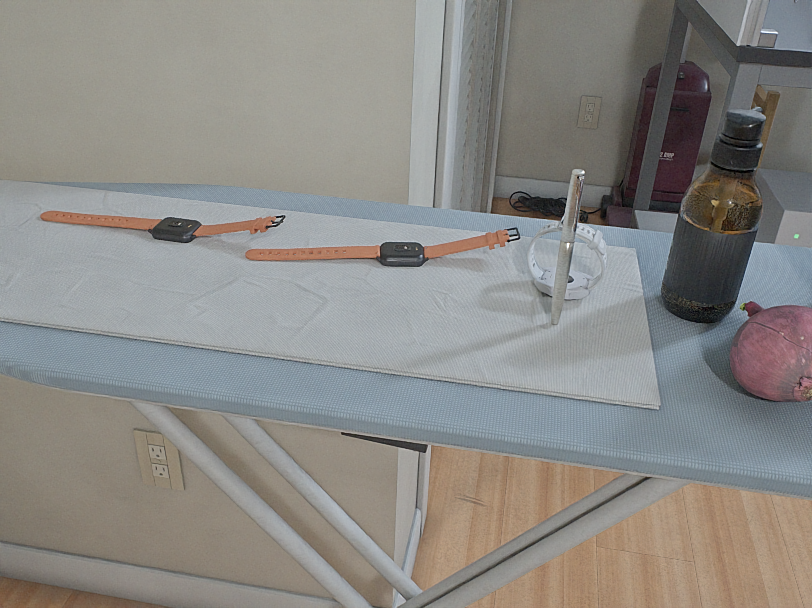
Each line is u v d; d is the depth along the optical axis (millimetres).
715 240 613
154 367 577
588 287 677
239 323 625
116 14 879
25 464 1300
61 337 606
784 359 528
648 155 2326
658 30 2647
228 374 574
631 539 1590
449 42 1065
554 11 2673
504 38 2551
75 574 1413
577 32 2695
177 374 571
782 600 1476
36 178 1009
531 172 2980
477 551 1549
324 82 878
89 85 929
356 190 939
